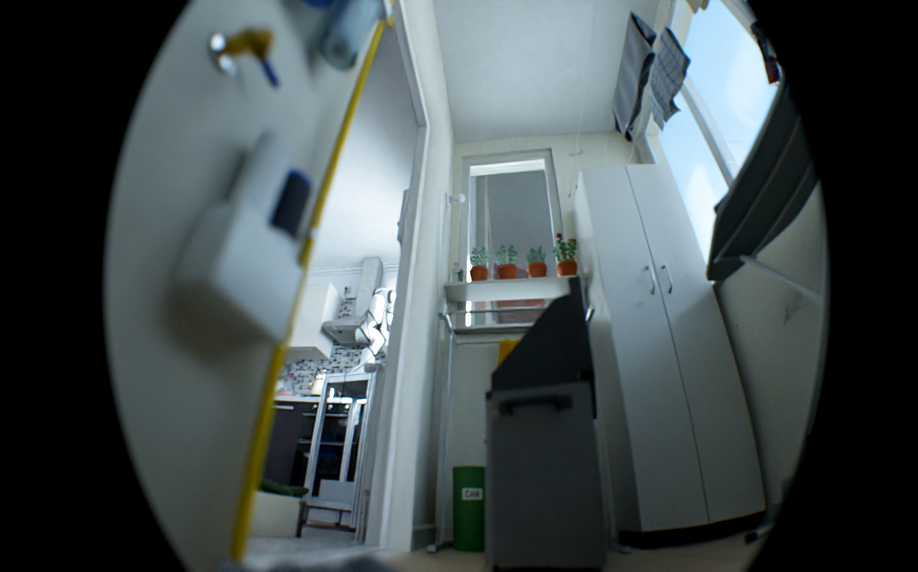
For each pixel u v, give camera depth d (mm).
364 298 3981
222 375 436
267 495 1128
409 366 1569
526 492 861
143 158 314
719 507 1173
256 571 331
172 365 355
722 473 1227
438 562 993
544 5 2065
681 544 1210
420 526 1357
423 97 2174
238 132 475
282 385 3691
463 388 1945
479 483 1436
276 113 568
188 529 344
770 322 1231
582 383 927
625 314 1609
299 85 638
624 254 1762
